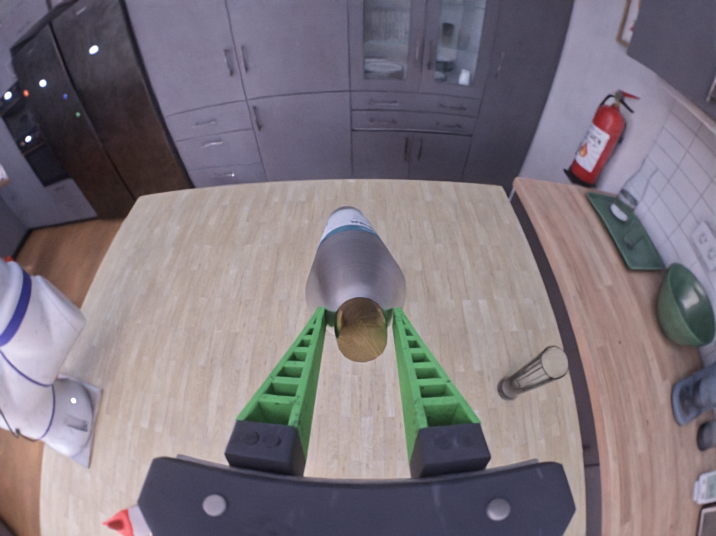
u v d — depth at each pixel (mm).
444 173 1862
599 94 874
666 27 235
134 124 1397
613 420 425
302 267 684
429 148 1706
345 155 1773
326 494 52
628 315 569
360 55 1235
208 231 765
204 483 51
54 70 887
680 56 242
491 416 475
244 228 765
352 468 436
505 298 621
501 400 491
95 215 2078
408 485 55
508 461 420
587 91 950
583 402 538
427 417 85
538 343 552
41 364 315
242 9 983
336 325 124
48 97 1020
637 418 411
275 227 762
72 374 505
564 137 1231
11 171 1416
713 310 417
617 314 575
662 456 333
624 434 399
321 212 789
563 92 1140
